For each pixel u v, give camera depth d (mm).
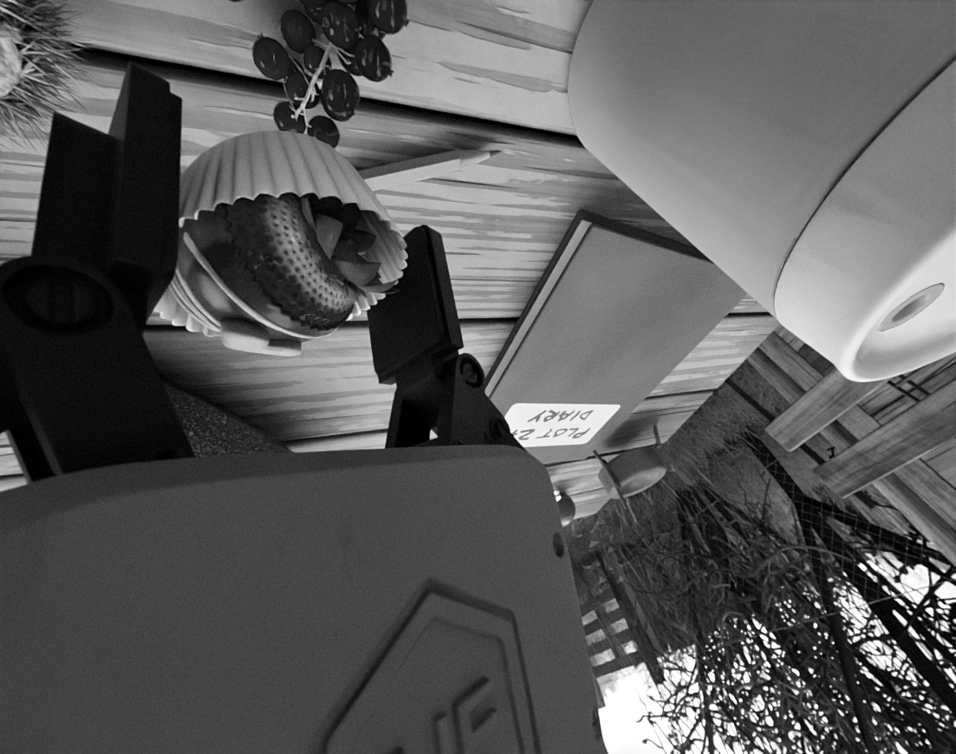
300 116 121
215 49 115
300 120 121
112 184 61
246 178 76
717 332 320
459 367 105
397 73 132
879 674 2263
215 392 208
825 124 70
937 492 1044
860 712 1759
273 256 83
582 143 162
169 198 61
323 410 244
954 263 73
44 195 54
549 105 154
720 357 354
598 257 195
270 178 77
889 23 65
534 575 78
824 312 78
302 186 77
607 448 431
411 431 114
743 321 320
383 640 50
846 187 68
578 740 72
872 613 2212
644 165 117
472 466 74
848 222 68
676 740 2179
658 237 220
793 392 1425
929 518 1120
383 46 108
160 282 59
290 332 95
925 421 582
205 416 188
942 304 85
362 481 55
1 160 118
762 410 807
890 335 89
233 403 218
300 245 87
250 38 115
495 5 126
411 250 113
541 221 192
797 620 2223
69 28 104
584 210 193
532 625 72
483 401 108
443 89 139
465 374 109
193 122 125
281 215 85
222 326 89
